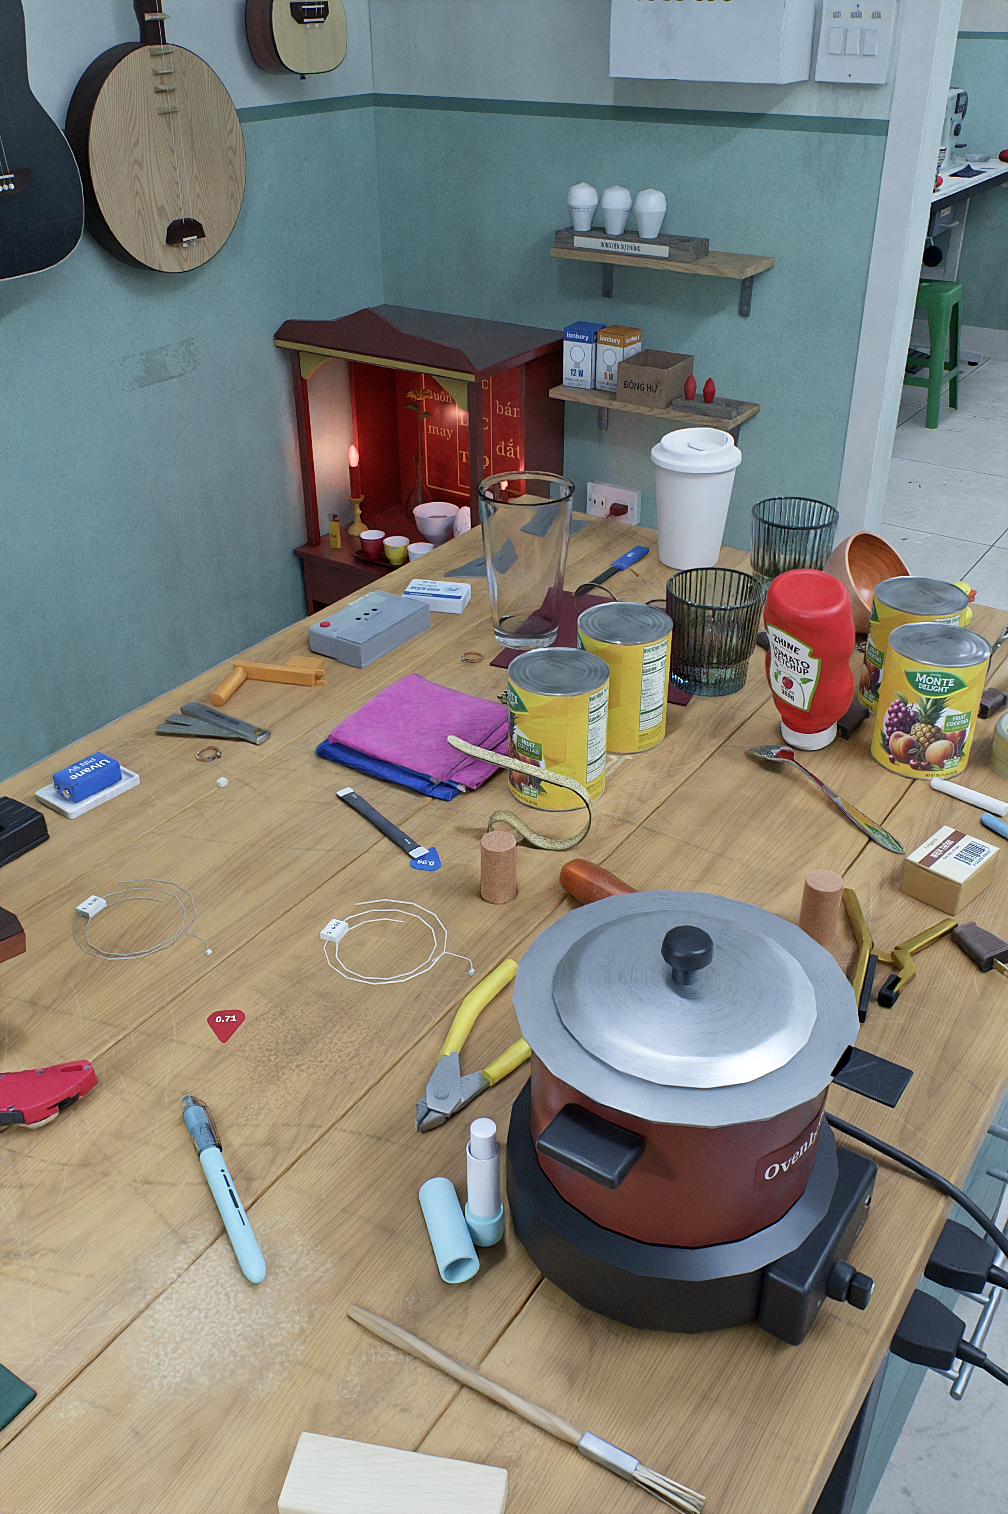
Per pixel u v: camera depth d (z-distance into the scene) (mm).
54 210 1981
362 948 844
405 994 806
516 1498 540
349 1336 605
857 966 810
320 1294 624
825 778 1016
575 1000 579
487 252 2697
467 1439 562
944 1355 678
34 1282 631
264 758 1050
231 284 2515
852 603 1181
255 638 2874
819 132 2222
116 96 2080
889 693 1002
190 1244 649
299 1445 541
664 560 1374
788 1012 569
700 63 2155
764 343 2444
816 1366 590
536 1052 561
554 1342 602
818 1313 614
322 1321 612
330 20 2388
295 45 2334
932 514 3855
